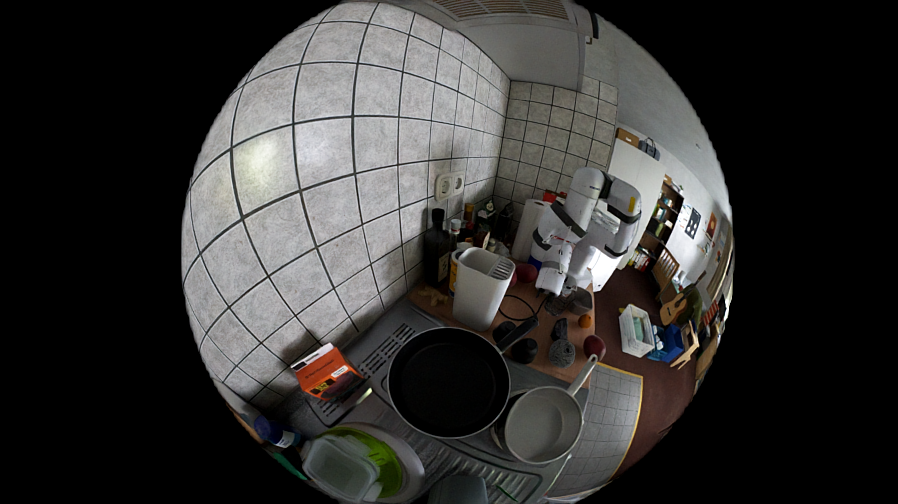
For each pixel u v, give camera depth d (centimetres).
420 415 25.4
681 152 78.8
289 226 18.7
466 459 19.2
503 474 15.3
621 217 33.0
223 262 9.0
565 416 23.2
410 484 11.6
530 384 33.7
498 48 28.7
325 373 21.1
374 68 16.8
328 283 28.5
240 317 12.0
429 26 16.0
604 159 52.1
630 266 240.8
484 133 56.7
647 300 173.2
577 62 22.2
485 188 77.6
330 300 29.9
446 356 37.3
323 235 24.8
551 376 34.8
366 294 39.0
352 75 15.0
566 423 21.7
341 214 26.5
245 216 11.6
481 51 31.9
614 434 47.0
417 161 37.1
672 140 78.4
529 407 27.1
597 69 30.0
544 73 38.2
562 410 24.8
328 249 26.5
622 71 43.4
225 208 8.0
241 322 12.1
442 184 47.3
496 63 39.9
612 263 151.1
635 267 231.6
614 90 32.0
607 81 31.2
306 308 25.0
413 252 50.0
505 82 51.8
